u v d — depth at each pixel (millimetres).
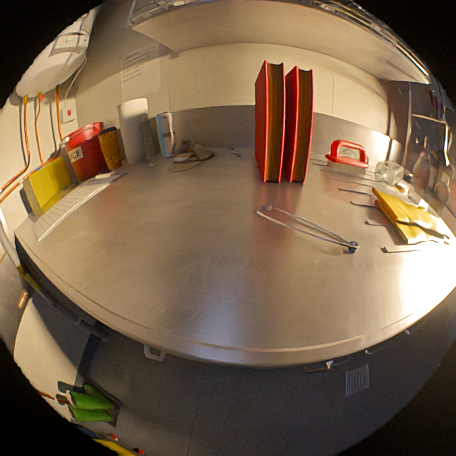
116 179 352
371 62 142
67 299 497
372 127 374
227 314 97
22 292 187
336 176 305
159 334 77
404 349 328
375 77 220
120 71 341
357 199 219
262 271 124
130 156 449
